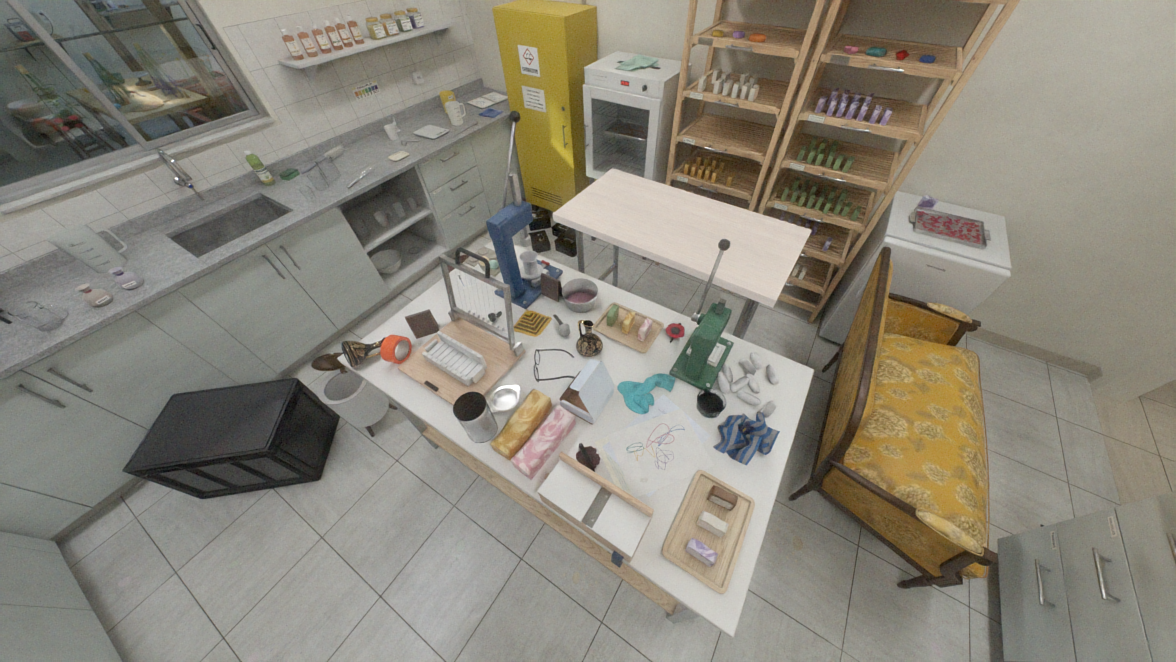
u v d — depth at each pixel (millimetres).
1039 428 2177
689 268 1746
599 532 972
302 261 2207
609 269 2725
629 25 2494
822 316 2759
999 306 2423
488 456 1202
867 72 2031
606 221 1983
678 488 1133
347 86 2565
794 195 2260
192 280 1801
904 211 2135
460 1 2987
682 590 968
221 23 1977
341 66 2491
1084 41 1607
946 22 1773
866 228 2109
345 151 2625
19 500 1628
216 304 1941
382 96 2778
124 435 1838
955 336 1979
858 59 1672
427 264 3015
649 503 1106
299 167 2478
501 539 1830
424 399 1339
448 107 2797
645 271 3101
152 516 1911
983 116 1909
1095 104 1700
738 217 1996
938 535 1314
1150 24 1500
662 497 1116
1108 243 1970
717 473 1161
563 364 1432
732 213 2021
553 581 1717
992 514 1883
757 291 1630
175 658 1555
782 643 1569
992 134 1934
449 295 1439
